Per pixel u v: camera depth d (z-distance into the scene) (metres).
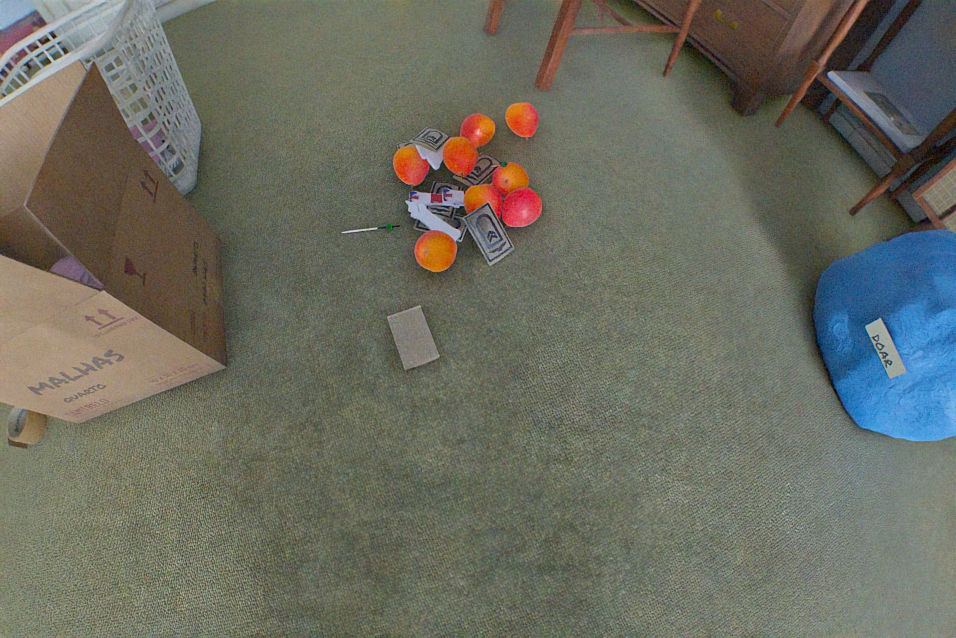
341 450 0.576
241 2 1.252
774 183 0.818
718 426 0.591
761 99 0.868
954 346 0.365
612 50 1.019
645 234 0.736
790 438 0.580
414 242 0.720
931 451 0.553
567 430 0.592
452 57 0.975
